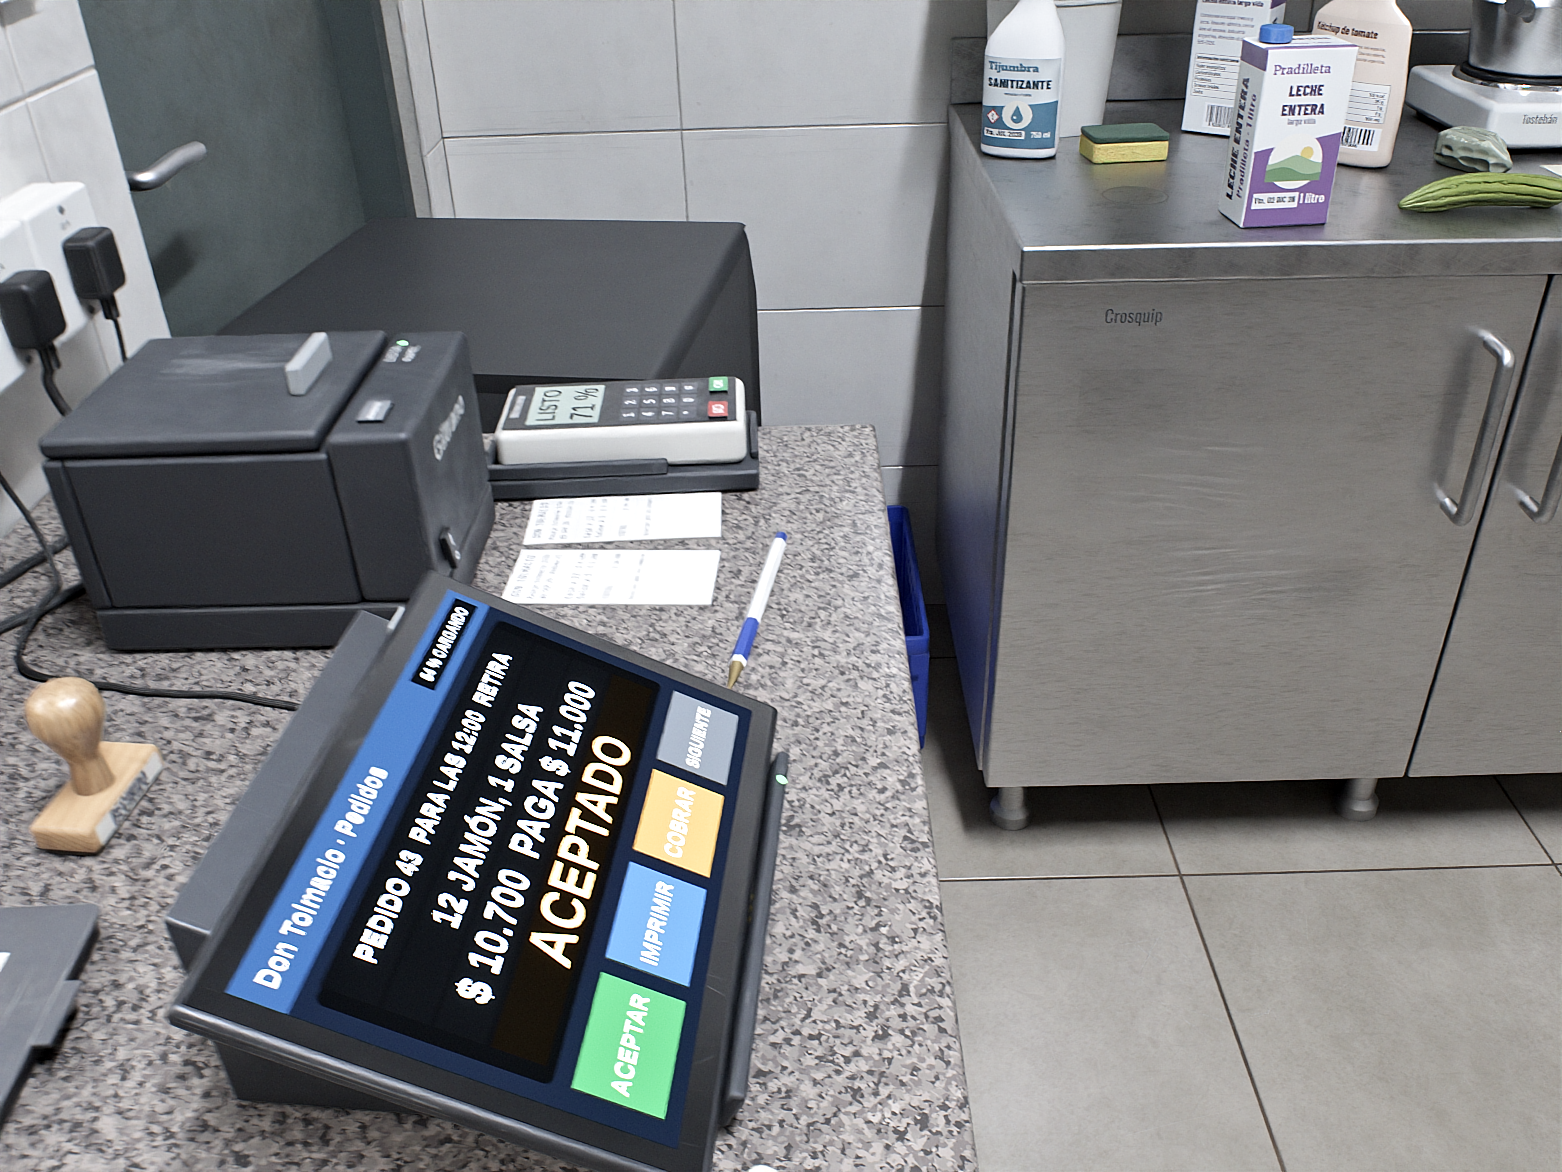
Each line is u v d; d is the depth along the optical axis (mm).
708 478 831
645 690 580
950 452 2001
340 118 1729
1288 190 1323
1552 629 1573
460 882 456
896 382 2117
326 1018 395
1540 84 1589
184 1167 438
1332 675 1610
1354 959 1629
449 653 546
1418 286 1344
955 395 1921
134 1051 479
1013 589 1544
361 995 406
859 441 897
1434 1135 1414
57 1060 476
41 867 563
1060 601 1553
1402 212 1378
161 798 601
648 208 1966
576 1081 413
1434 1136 1413
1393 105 1480
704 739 569
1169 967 1629
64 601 744
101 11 1121
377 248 1386
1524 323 1364
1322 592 1545
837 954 511
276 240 1507
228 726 646
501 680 546
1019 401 1415
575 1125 402
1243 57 1302
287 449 636
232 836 443
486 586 751
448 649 548
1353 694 1626
